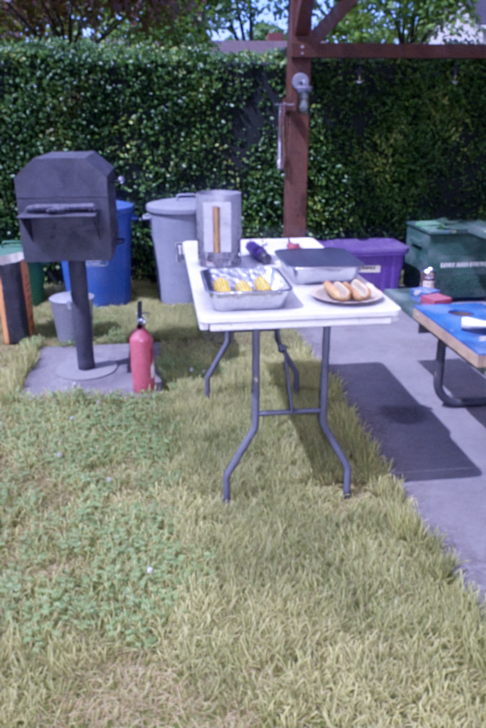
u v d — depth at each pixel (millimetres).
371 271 4586
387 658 1619
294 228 4714
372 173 5084
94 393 3111
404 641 1659
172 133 4840
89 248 3008
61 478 2416
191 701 1531
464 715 1445
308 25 4201
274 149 4967
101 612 1767
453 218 5323
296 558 2021
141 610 1774
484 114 5061
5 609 1765
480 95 5007
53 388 3264
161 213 4419
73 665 1615
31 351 3721
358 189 5102
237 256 2488
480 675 1578
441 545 2066
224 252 2448
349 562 1926
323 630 1696
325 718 1445
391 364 3557
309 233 5152
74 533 2062
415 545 2008
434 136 5075
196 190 4977
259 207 5107
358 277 2325
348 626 1727
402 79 4890
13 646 1679
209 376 3074
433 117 4980
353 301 2025
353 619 1725
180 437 2721
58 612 1768
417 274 4761
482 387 3254
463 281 4649
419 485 2400
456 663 1585
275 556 1980
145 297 4870
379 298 2060
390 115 4941
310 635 1695
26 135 4661
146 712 1503
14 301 3803
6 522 2152
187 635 1671
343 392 3203
